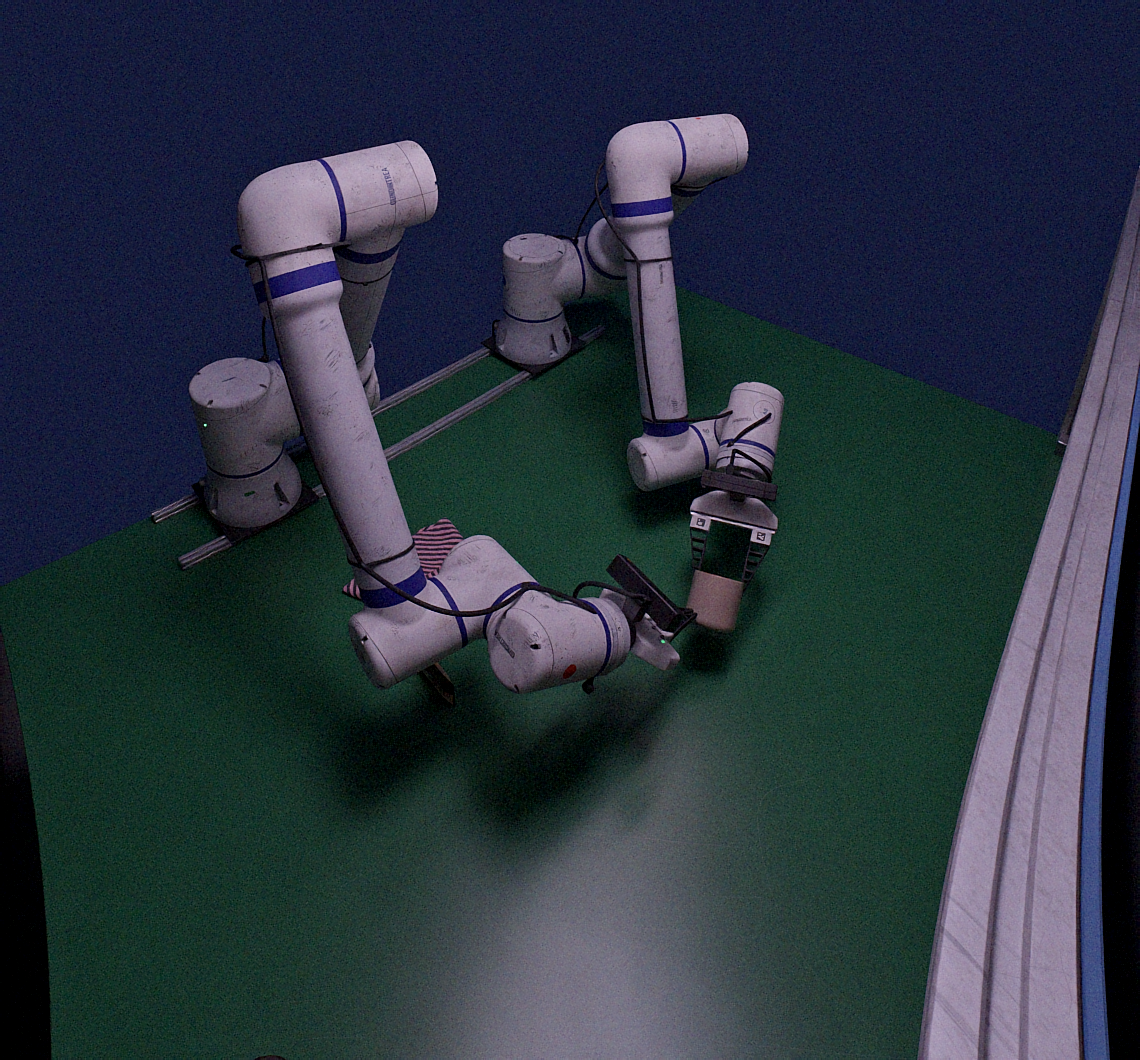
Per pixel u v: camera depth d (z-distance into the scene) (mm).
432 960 701
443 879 764
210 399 1250
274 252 886
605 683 1004
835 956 700
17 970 1228
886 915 727
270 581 1205
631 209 1289
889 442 1467
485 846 795
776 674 992
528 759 897
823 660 1006
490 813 831
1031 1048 259
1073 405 1358
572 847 791
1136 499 709
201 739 920
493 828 814
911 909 731
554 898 745
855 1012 669
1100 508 482
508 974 690
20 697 966
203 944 717
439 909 738
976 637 1013
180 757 895
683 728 926
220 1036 662
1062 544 455
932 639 1018
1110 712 533
